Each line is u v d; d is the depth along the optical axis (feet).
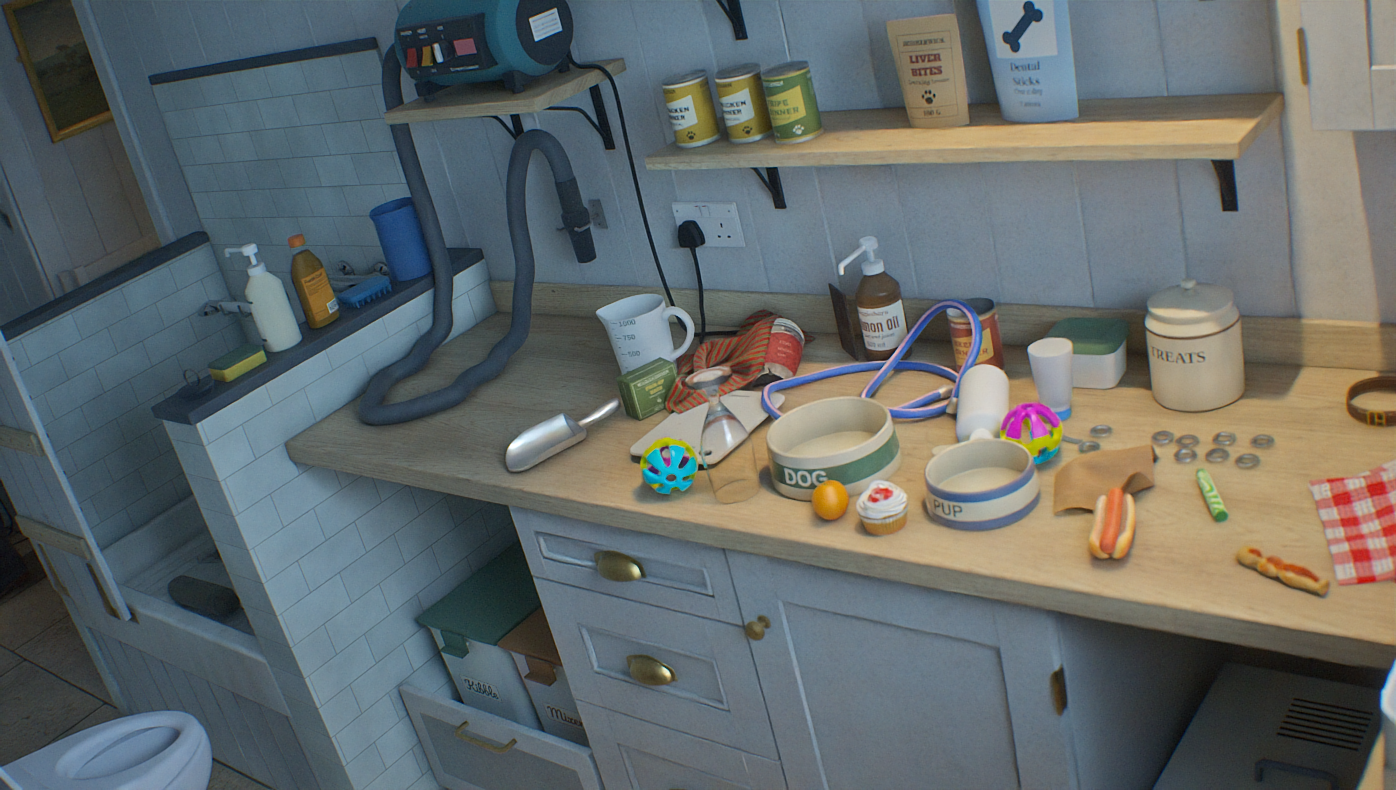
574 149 8.574
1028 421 6.085
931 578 5.537
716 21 7.438
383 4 9.056
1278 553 4.955
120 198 15.614
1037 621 5.420
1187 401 6.041
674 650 7.041
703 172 8.003
